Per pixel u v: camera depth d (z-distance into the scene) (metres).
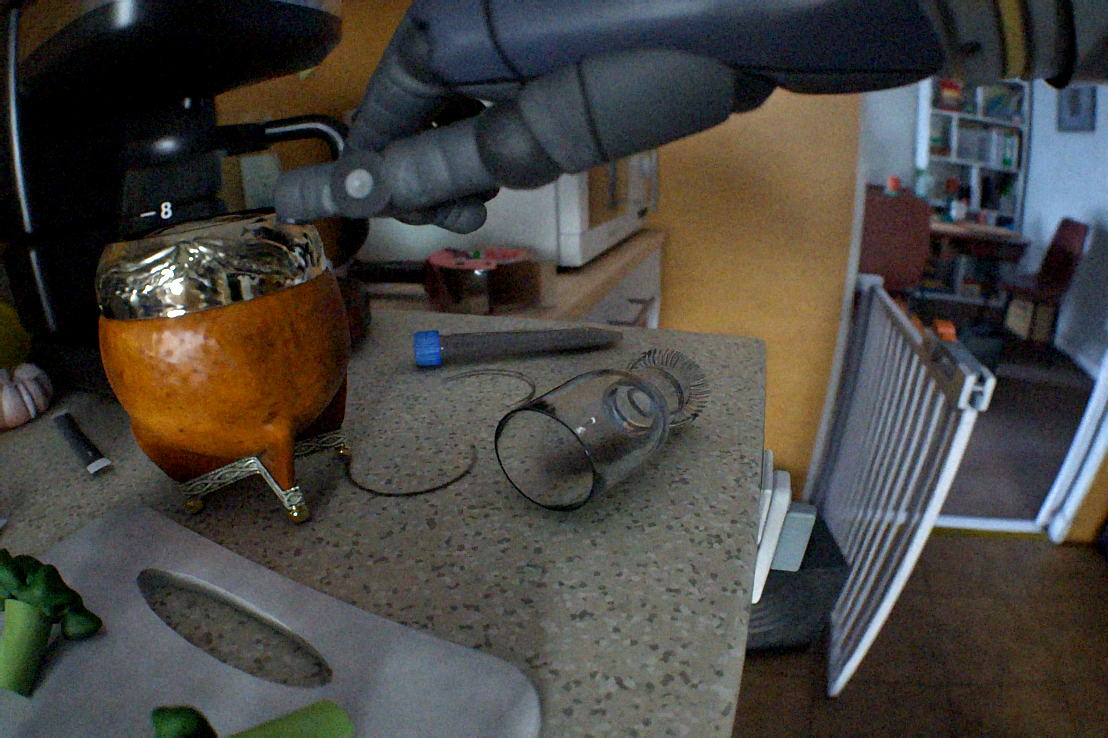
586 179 0.728
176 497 0.191
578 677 0.123
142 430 0.153
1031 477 1.529
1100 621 0.894
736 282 1.233
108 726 0.083
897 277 2.246
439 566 0.164
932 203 3.442
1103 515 1.127
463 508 0.192
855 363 1.276
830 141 1.030
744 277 1.222
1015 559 1.182
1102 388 1.059
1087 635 0.869
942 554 1.257
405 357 0.335
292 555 0.165
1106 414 1.071
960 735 0.738
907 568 0.709
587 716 0.112
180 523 0.176
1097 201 2.209
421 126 0.118
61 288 0.274
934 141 3.387
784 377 1.293
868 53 0.077
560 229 0.735
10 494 0.179
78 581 0.128
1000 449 1.721
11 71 0.196
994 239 2.110
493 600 0.150
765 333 1.262
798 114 1.027
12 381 0.255
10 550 0.144
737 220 1.171
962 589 1.122
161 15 0.175
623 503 0.194
